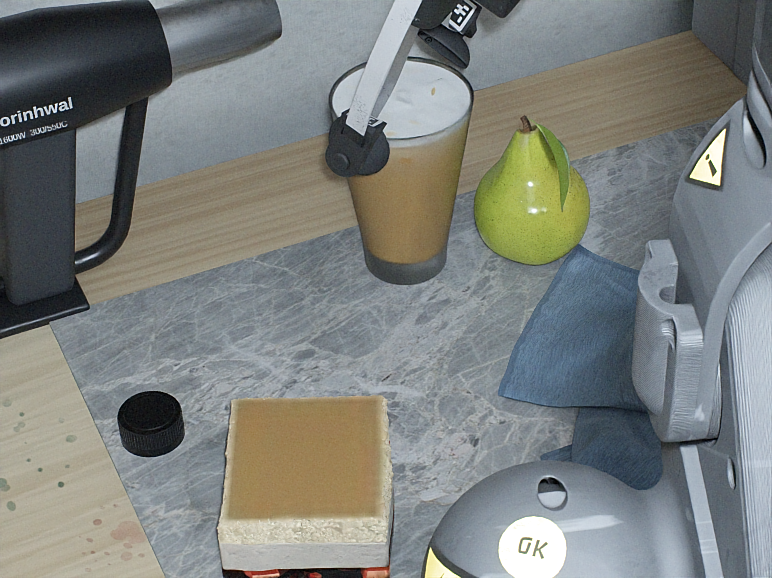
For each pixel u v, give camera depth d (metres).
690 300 0.305
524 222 1.165
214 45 1.123
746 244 0.285
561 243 1.176
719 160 0.299
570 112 1.337
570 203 1.170
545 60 1.415
